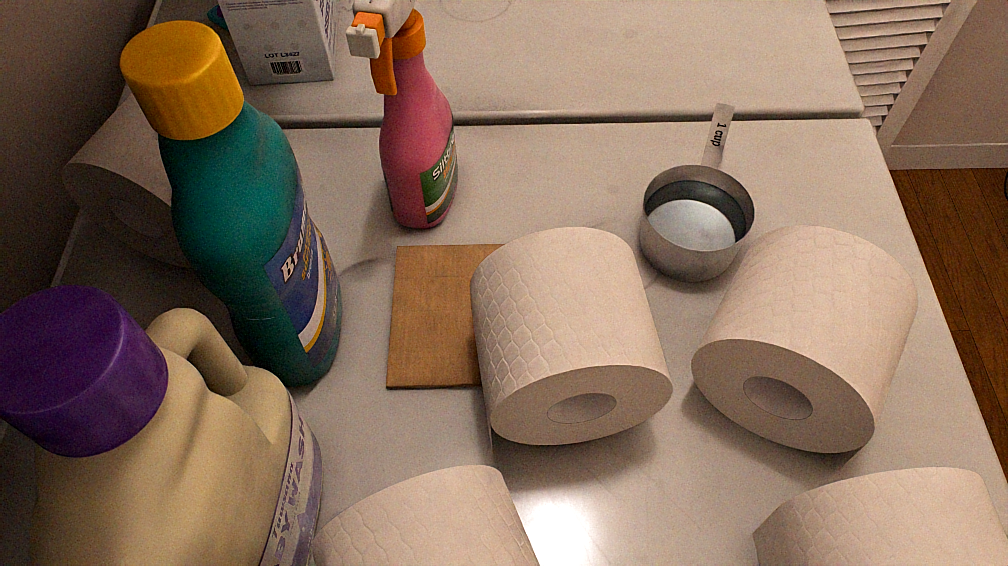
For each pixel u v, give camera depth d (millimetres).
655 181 610
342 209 655
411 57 523
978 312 1725
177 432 325
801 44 765
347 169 680
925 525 390
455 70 749
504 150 691
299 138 701
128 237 611
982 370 1646
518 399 457
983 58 1665
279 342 507
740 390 508
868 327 460
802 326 455
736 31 776
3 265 684
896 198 656
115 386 285
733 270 617
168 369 332
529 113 718
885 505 399
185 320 377
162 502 323
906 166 1945
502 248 495
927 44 1418
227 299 460
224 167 403
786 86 732
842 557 401
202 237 415
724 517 509
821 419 483
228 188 407
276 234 437
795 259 489
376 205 657
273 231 434
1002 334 1693
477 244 627
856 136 696
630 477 525
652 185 608
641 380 461
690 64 750
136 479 316
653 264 614
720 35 773
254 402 436
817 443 507
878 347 460
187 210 410
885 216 645
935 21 1385
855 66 1458
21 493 523
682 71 745
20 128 712
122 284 615
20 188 710
